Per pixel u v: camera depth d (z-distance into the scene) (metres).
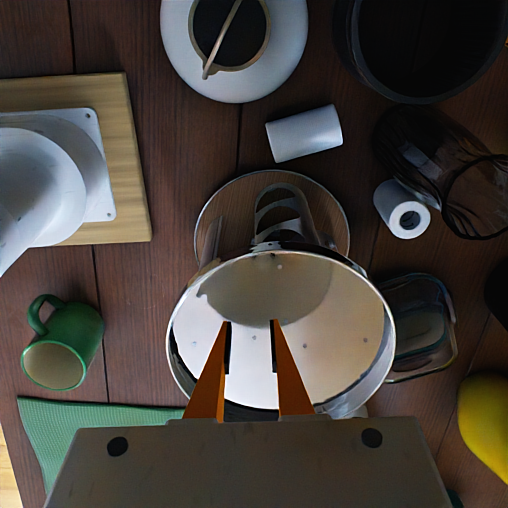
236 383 0.410
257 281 0.361
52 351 0.614
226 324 0.227
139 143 0.521
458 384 0.688
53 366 0.599
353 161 0.530
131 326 0.640
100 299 0.619
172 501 0.118
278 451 0.130
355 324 0.380
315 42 0.472
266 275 0.358
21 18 0.462
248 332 0.384
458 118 0.507
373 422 0.137
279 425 0.138
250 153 0.526
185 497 0.119
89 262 0.593
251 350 0.393
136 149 0.514
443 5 0.456
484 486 0.796
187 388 0.406
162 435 0.137
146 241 0.579
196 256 0.559
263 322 0.379
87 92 0.480
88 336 0.578
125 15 0.461
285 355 0.200
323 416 0.160
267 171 0.509
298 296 0.367
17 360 0.669
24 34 0.469
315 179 0.520
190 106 0.502
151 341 0.652
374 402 0.705
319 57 0.479
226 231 0.546
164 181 0.542
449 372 0.677
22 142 0.430
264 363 0.399
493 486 0.796
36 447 0.749
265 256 0.351
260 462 0.127
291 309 0.373
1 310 0.628
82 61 0.481
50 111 0.484
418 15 0.460
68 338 0.550
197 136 0.517
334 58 0.479
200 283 0.362
